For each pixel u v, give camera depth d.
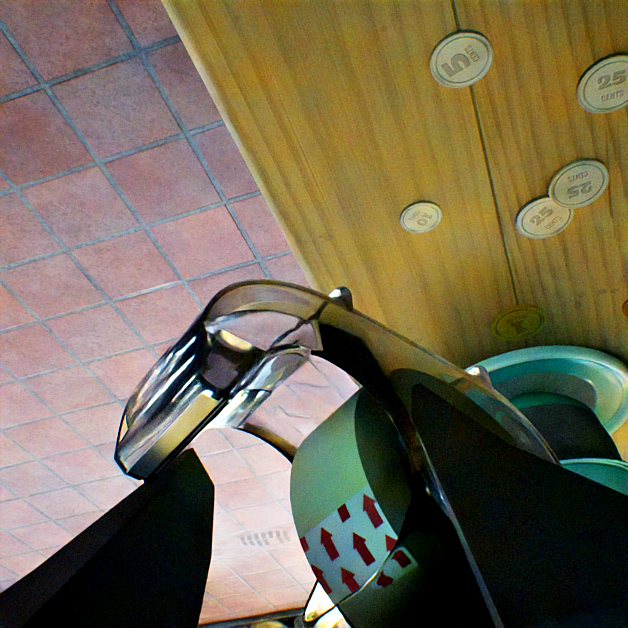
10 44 1.084
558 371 0.420
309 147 0.306
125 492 2.093
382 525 0.127
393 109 0.294
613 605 0.061
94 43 1.089
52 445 1.892
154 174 1.272
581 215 0.342
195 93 1.160
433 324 0.395
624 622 0.059
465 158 0.314
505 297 0.382
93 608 0.105
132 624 0.113
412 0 0.261
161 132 1.210
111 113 1.179
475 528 0.080
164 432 0.121
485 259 0.360
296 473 0.146
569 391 0.436
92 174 1.265
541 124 0.303
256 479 2.077
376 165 0.314
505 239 0.351
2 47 1.086
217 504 2.175
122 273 1.446
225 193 1.311
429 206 0.331
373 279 0.367
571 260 0.364
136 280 1.462
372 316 0.387
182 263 1.434
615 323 0.402
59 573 0.106
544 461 0.090
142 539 0.119
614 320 0.400
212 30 0.266
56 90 1.143
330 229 0.340
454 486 0.091
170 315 1.545
